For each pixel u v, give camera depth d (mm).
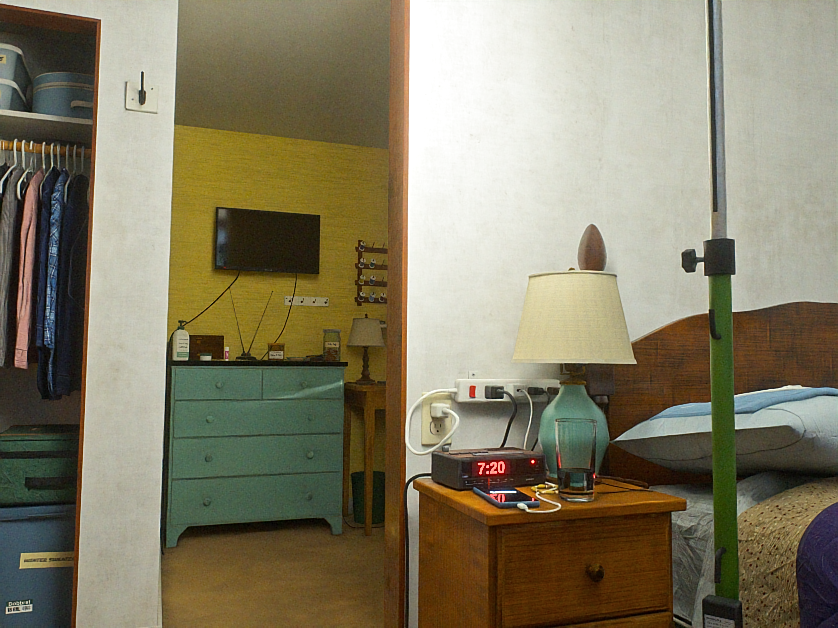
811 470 1300
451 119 1604
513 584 1159
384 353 4127
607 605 1217
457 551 1277
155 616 2057
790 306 1837
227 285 3845
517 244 1641
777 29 1968
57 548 2144
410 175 1560
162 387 2104
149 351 2098
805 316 1852
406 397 1520
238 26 2681
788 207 1939
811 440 1161
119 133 2110
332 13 2574
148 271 2112
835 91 2031
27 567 2115
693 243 1818
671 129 1818
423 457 1527
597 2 1764
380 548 3260
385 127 3823
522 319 1463
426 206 1568
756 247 1890
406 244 1542
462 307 1582
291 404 3468
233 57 2956
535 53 1692
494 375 1599
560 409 1418
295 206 4003
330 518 3507
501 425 1596
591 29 1752
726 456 931
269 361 3442
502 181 1638
